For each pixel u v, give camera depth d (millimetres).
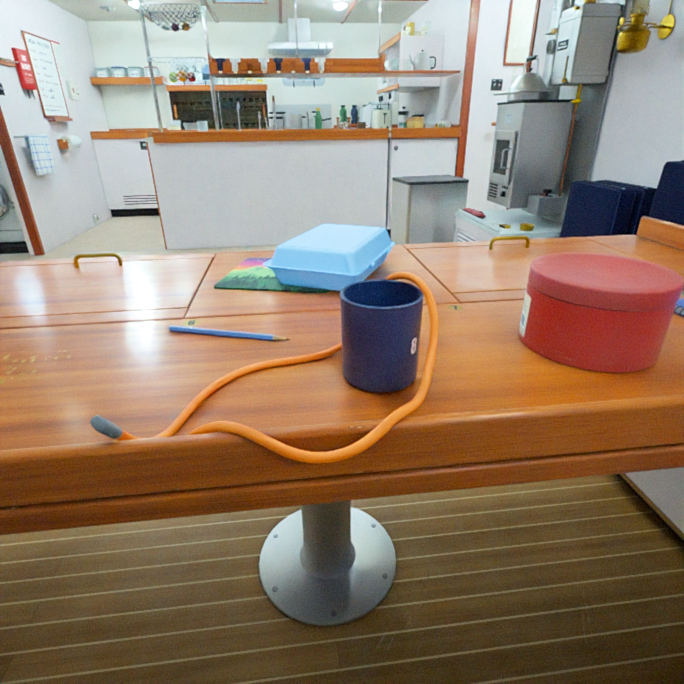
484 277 772
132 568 1109
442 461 345
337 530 1017
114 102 5385
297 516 1238
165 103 5451
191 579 1080
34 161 3680
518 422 337
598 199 1901
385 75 3817
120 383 471
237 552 1147
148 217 5372
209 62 3458
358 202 3976
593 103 2148
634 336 458
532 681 874
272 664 908
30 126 3785
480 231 2513
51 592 1055
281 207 3917
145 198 5305
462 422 332
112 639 956
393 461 339
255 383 467
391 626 973
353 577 1065
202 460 318
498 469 354
